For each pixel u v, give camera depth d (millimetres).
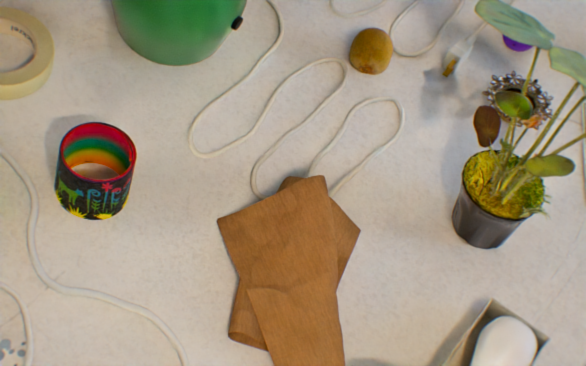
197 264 1359
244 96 1501
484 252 1442
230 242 1372
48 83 1455
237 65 1525
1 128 1407
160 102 1471
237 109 1488
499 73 1602
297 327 1318
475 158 1417
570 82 1618
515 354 1308
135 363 1280
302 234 1363
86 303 1307
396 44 1596
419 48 1600
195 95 1487
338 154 1480
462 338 1336
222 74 1513
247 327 1309
